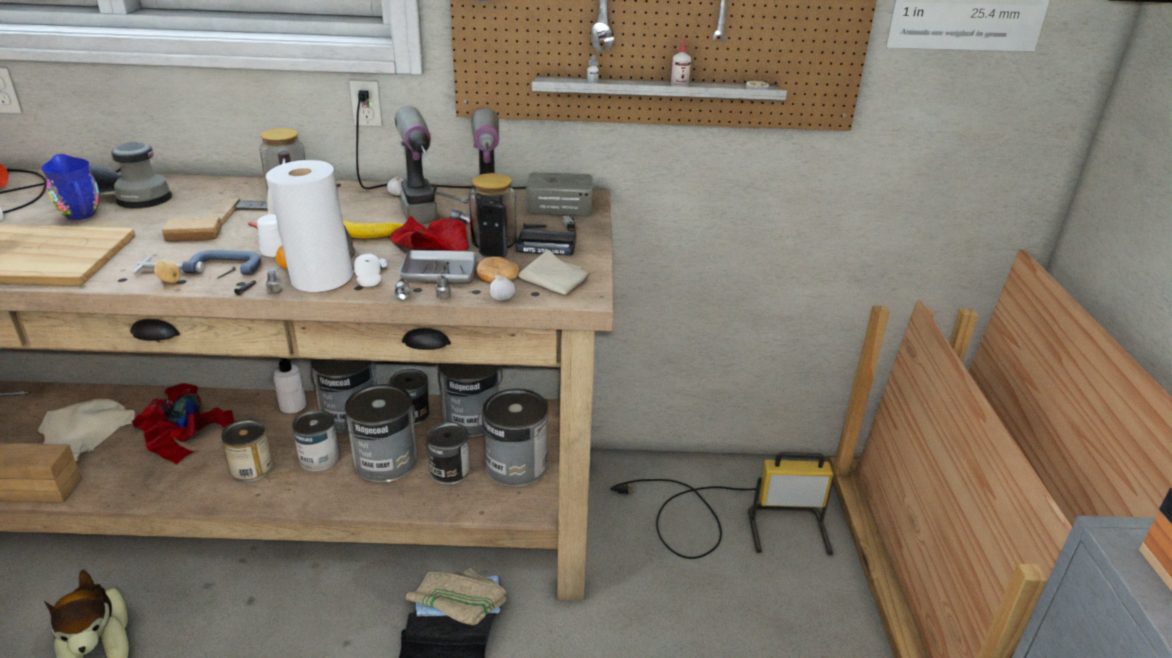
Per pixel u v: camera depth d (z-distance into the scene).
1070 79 2.051
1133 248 1.956
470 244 1.882
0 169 2.047
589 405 1.827
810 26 1.970
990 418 1.819
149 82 2.081
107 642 1.933
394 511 2.066
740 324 2.430
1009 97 2.076
